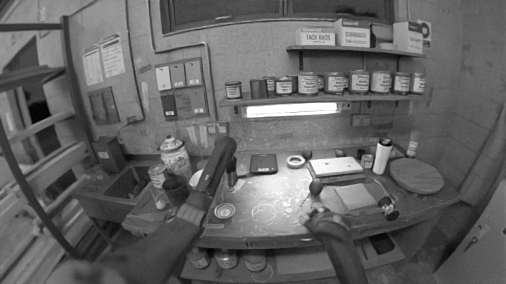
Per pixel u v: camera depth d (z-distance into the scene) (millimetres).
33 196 602
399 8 853
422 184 710
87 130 1173
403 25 788
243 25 966
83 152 1191
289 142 1258
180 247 337
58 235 723
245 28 973
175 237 343
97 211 939
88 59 1013
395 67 1019
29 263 452
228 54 1036
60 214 906
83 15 869
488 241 439
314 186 814
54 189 1942
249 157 1243
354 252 371
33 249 555
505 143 577
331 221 407
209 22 1006
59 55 976
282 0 954
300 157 1142
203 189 603
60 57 984
